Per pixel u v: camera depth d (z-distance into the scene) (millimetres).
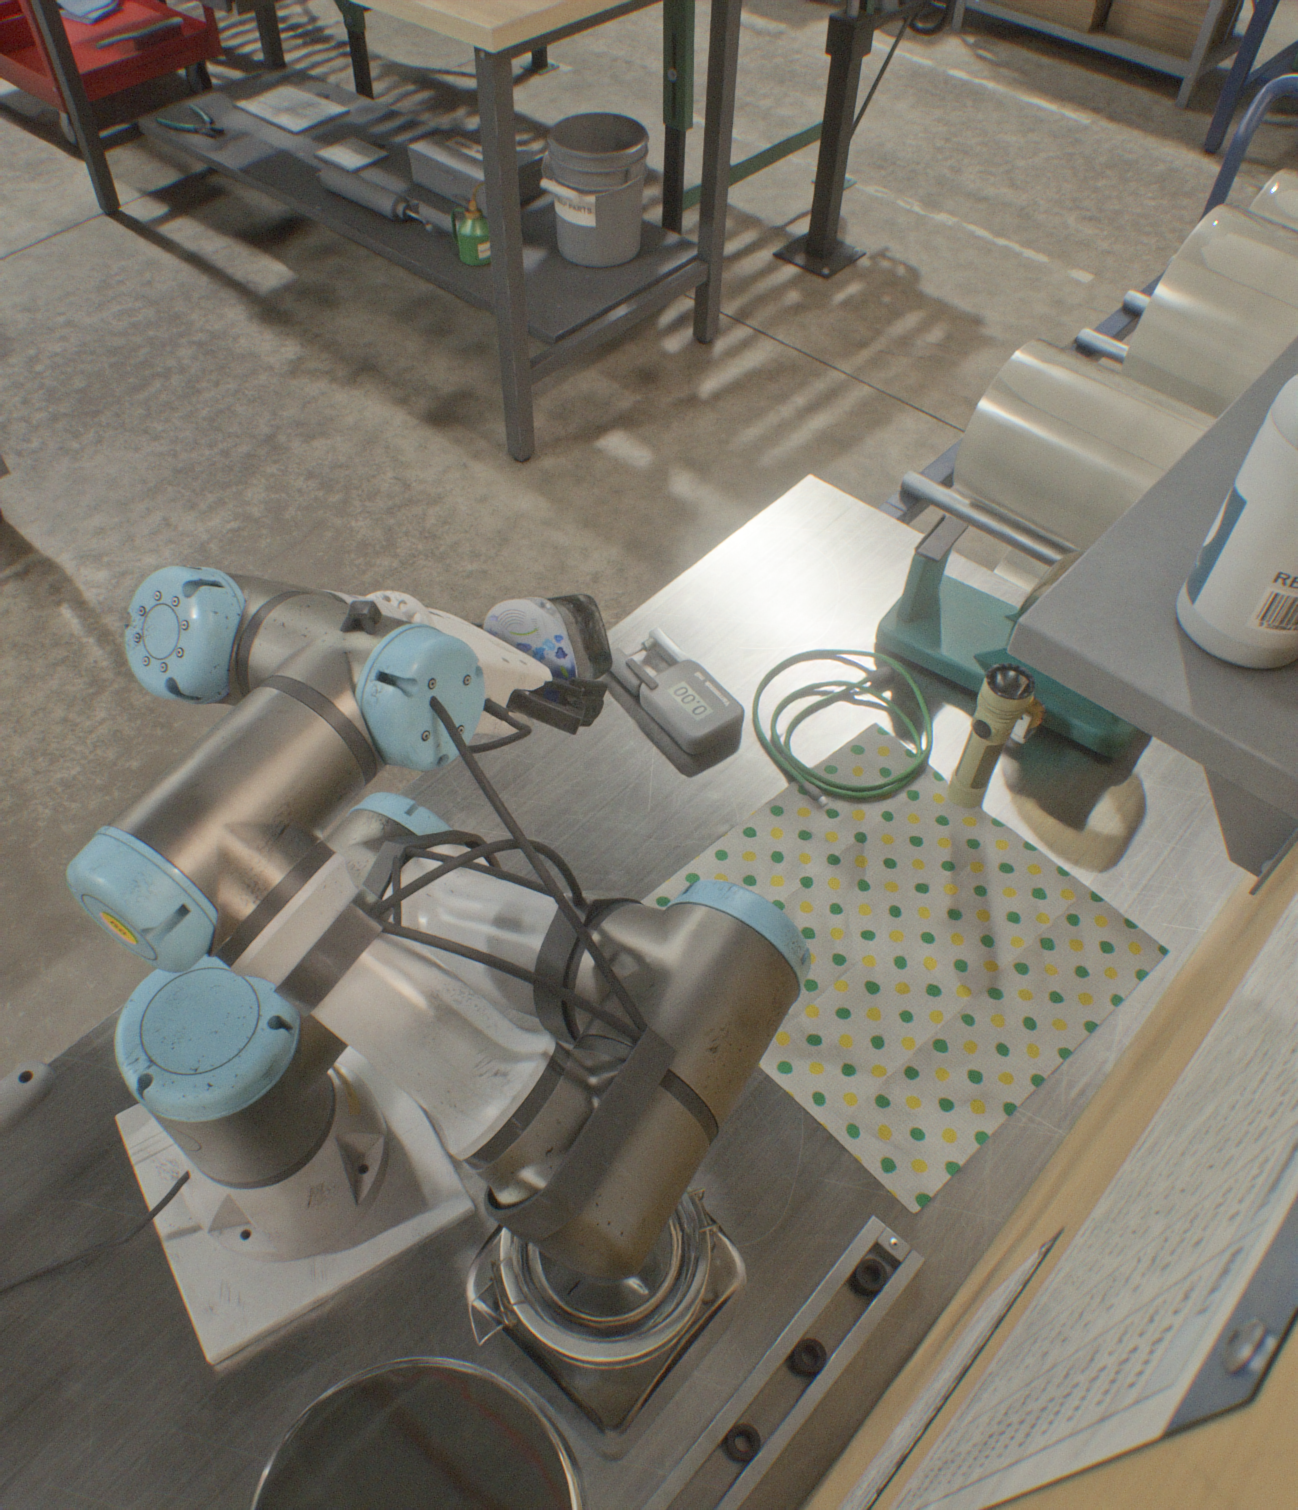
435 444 2595
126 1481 652
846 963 860
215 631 519
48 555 2364
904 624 1041
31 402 2683
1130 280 3062
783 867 911
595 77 3794
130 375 2747
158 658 531
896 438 2626
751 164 3016
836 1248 739
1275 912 431
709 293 2726
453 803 946
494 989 595
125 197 3289
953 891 900
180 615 523
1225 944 577
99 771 2030
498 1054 473
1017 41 4067
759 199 3290
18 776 2022
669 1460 665
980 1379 299
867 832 931
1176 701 488
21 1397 678
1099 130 3628
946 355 2827
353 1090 730
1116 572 536
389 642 494
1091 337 1528
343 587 2315
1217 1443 105
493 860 691
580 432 2627
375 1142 741
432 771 966
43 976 1789
